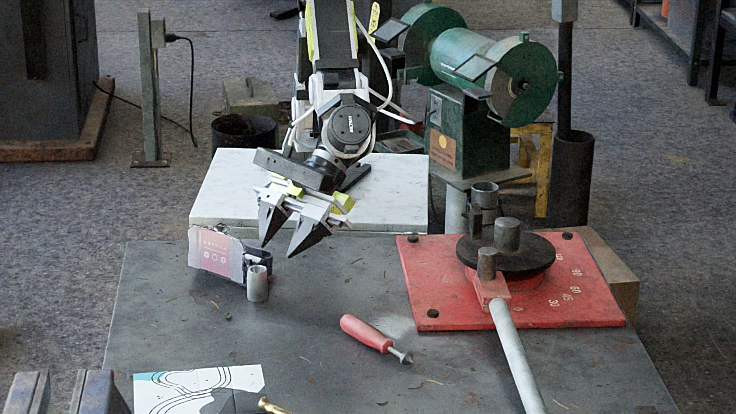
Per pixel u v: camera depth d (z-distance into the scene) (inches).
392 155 98.11
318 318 74.62
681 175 187.49
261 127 166.74
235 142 159.89
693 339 144.06
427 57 147.59
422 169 95.68
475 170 143.62
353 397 67.05
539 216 173.05
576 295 76.73
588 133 148.35
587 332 73.69
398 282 78.90
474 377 69.05
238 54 236.46
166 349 71.14
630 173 187.84
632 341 72.84
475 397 67.25
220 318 74.42
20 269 156.70
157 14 259.63
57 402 130.20
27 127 187.96
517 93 136.30
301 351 71.20
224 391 67.33
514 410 66.20
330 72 78.92
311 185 74.03
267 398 65.79
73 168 185.88
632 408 66.56
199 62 231.75
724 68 233.93
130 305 75.65
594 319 74.12
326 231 75.70
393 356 70.89
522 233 80.33
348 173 93.69
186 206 174.48
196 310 75.24
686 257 162.92
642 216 174.11
